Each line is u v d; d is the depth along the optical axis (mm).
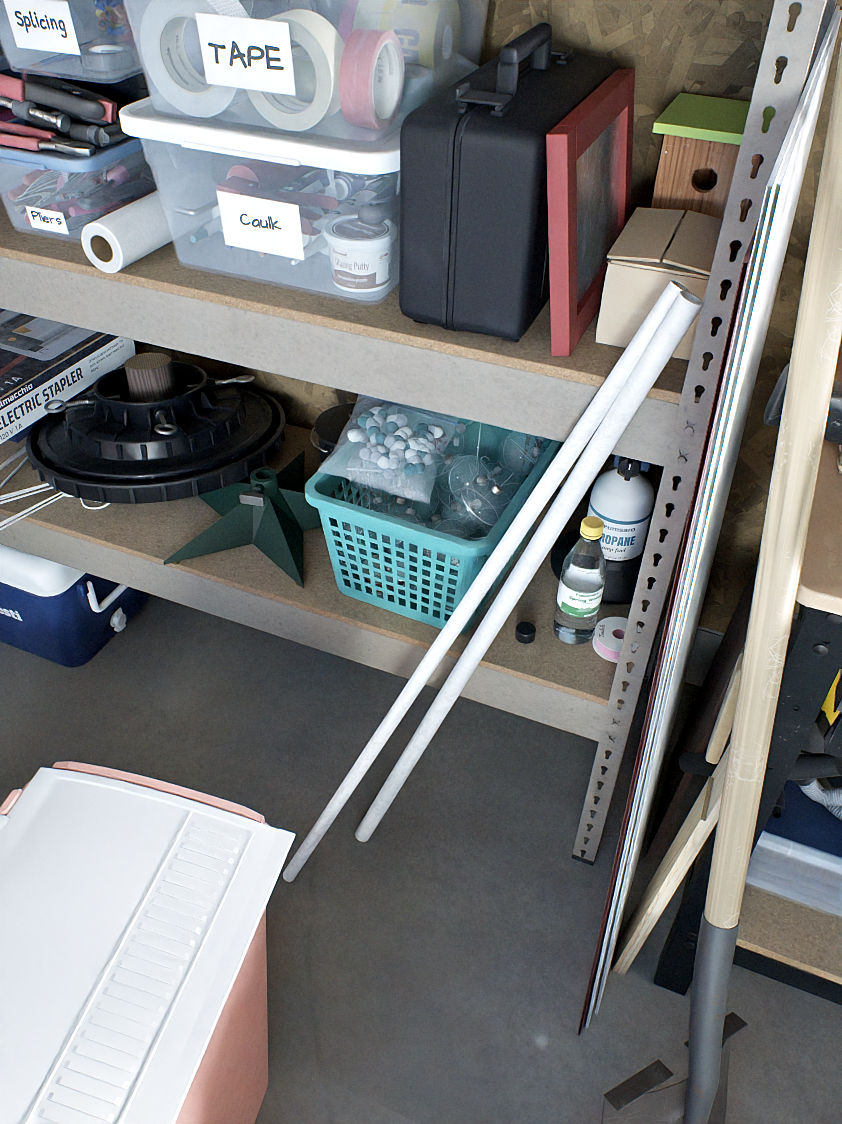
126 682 1848
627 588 1456
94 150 1164
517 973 1415
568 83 1033
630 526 1415
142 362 1628
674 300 920
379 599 1418
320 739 1750
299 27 953
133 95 1240
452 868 1549
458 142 909
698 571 893
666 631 812
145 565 1543
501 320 1013
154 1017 790
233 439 1631
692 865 1359
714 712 1300
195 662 1894
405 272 1023
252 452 1627
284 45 956
